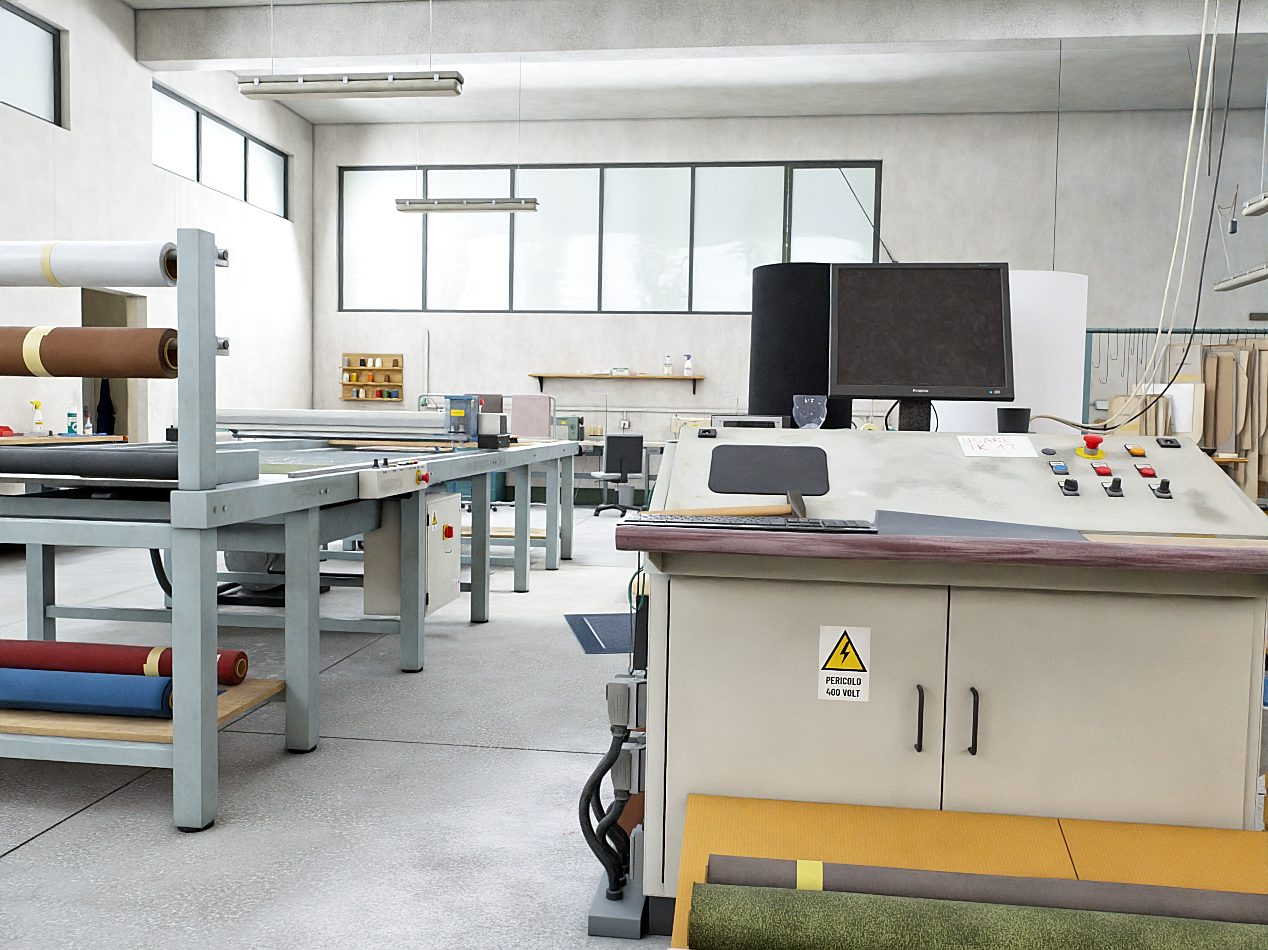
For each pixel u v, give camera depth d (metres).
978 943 1.576
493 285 12.377
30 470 2.814
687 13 8.342
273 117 11.452
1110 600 1.959
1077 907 1.690
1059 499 2.016
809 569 1.943
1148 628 1.953
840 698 2.033
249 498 2.770
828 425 3.150
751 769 2.063
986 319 2.460
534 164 12.207
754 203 11.937
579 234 12.213
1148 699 1.960
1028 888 1.718
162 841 2.575
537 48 8.510
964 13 8.075
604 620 5.381
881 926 1.602
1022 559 1.621
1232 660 1.937
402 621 4.261
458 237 12.399
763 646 2.047
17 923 2.157
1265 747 1.984
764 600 2.042
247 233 10.948
